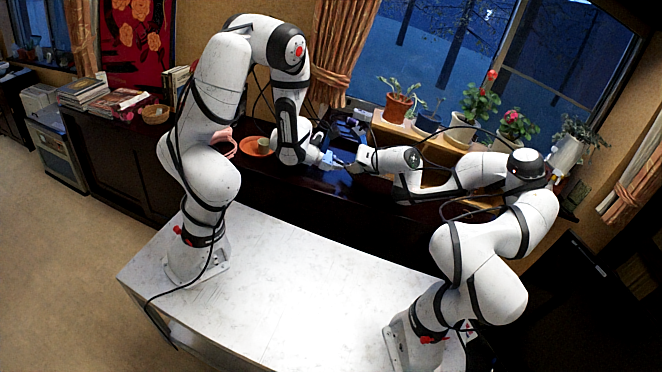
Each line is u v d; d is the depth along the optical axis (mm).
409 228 1039
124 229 1415
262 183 1040
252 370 913
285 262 813
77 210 1400
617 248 1140
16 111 1412
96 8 1067
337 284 788
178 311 607
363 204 980
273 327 642
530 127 927
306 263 827
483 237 488
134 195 1411
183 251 659
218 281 708
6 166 1444
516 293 406
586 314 558
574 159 1102
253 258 798
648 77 796
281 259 819
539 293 711
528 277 748
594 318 534
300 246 875
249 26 505
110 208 1499
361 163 894
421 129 1012
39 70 1490
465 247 483
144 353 938
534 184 545
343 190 1020
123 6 1047
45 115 1317
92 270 1148
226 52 456
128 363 877
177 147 508
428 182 1162
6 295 831
